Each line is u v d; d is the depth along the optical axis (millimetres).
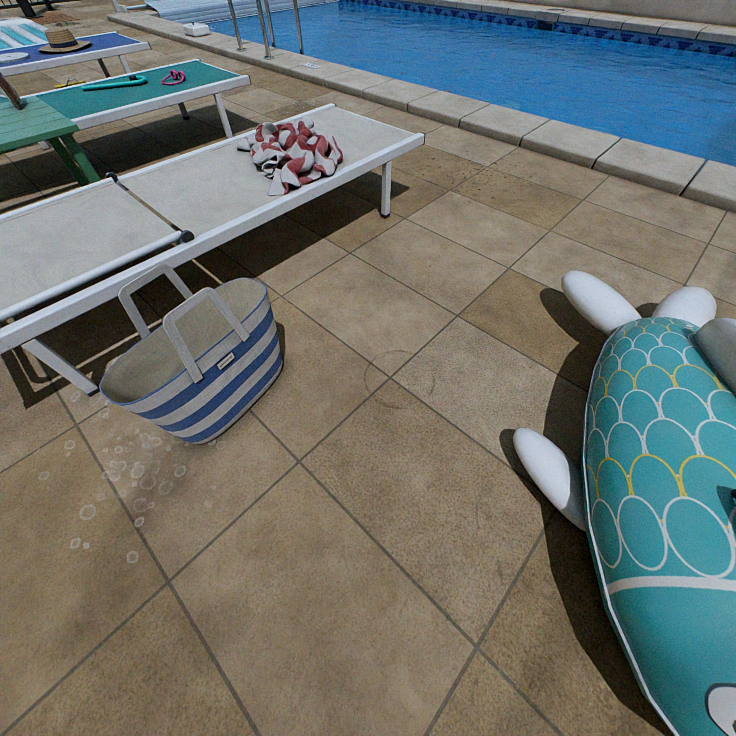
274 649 705
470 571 785
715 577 536
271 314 962
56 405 1060
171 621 734
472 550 811
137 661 695
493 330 1236
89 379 1058
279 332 1238
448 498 883
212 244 1091
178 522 853
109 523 853
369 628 724
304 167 1253
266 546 819
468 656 696
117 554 811
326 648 705
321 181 1284
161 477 922
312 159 1282
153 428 1010
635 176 1883
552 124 2267
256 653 701
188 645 709
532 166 2026
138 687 671
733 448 635
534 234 1600
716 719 481
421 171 1997
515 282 1395
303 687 670
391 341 1208
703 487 608
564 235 1594
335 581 775
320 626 727
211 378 838
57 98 1906
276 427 1009
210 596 760
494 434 990
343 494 891
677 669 521
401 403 1055
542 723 638
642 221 1661
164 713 649
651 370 807
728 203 1696
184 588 769
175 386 756
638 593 584
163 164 1383
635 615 578
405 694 663
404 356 1167
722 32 3907
